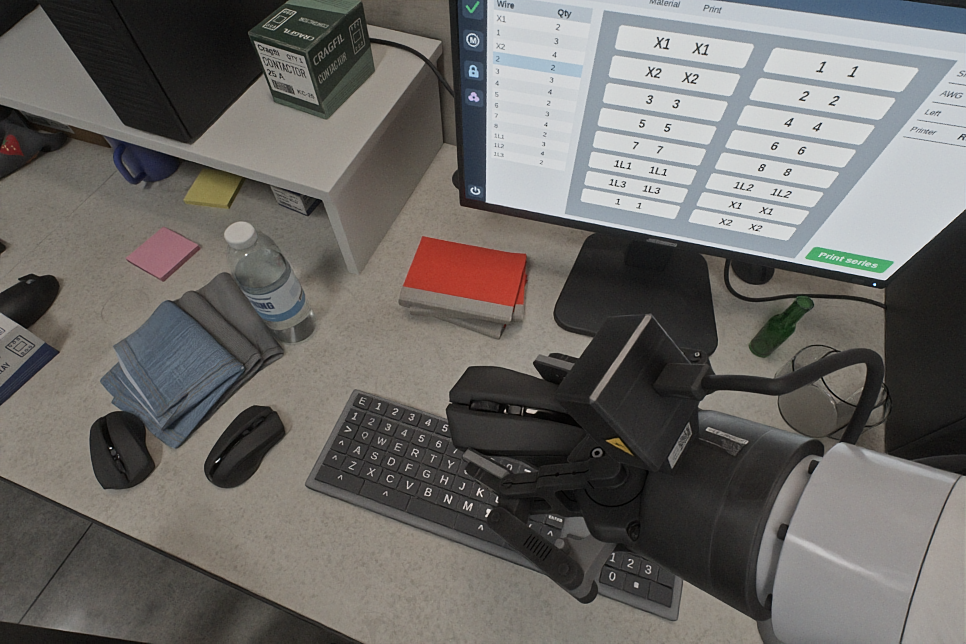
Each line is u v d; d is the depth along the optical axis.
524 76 0.523
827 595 0.163
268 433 0.636
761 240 0.623
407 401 0.690
